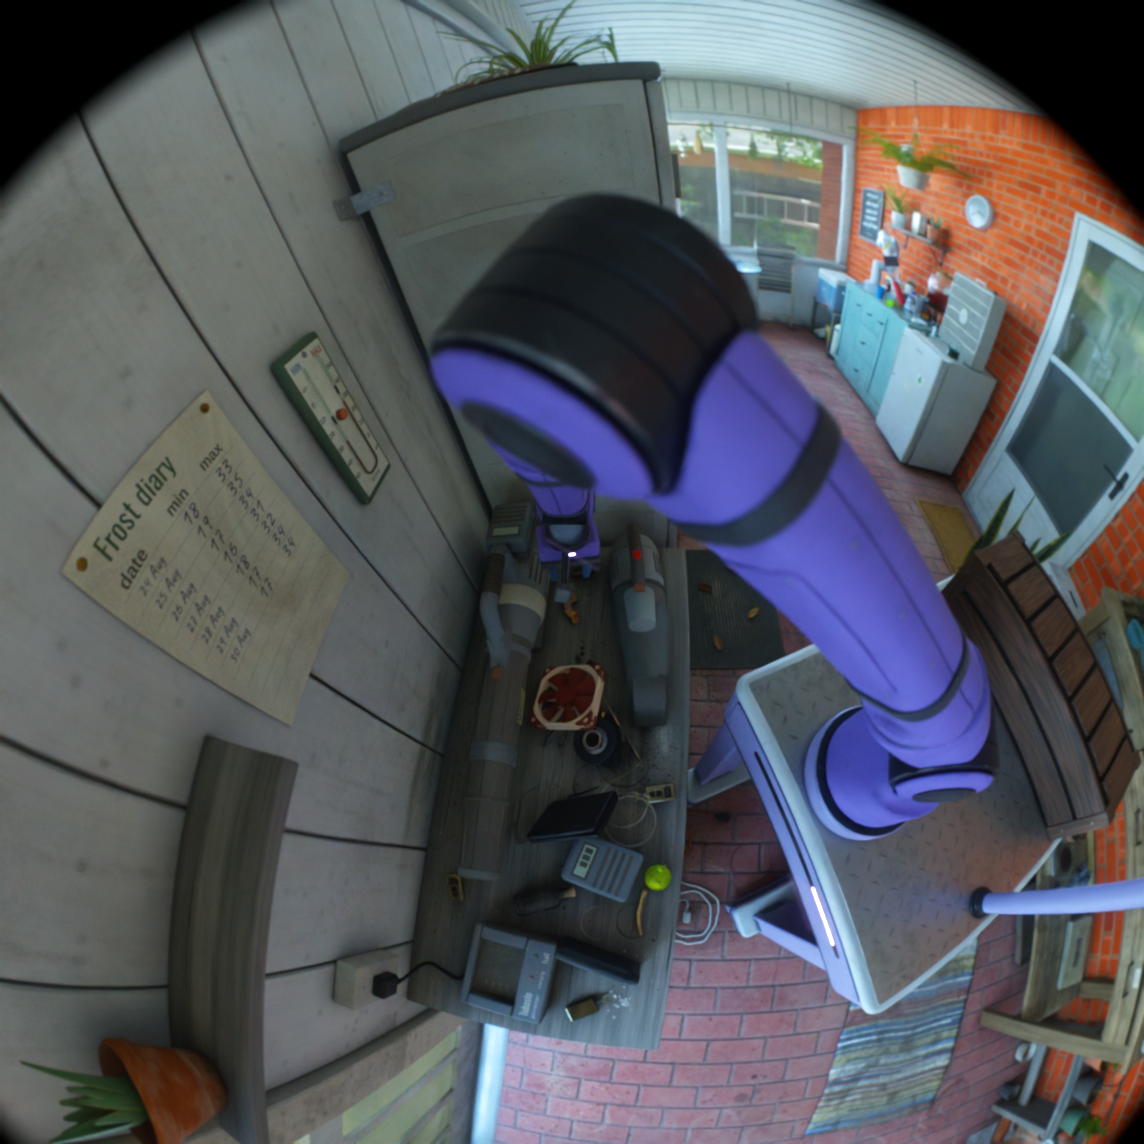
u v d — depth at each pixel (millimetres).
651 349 96
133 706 213
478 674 840
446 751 778
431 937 622
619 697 766
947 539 1630
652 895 603
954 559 1567
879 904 398
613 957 536
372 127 180
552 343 91
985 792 411
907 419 1687
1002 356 969
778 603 204
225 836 239
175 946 199
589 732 697
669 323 93
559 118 198
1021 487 1181
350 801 501
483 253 395
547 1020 529
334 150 204
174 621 251
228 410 266
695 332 98
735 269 89
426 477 658
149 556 219
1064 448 776
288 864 376
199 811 252
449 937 619
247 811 245
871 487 134
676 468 135
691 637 1663
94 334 102
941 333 1271
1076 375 511
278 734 382
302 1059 304
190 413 224
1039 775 364
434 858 688
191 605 268
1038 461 993
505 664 712
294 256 261
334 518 456
